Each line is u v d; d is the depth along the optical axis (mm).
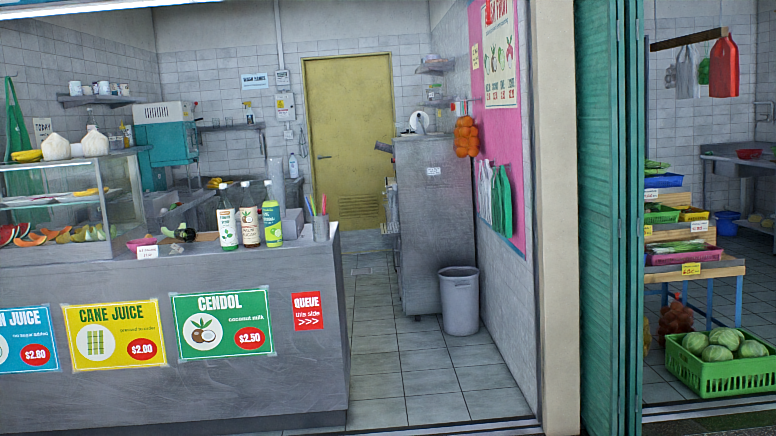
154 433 2811
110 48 4704
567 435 2601
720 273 3092
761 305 3958
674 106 6041
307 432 2799
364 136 6095
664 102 6030
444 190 3988
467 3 3676
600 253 2332
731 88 2957
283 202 5516
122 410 2753
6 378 2707
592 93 2261
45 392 2725
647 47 5929
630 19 2033
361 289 5033
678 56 3428
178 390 2745
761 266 4818
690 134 6097
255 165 6001
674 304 3366
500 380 3187
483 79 3378
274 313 2695
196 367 2728
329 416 2825
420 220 4019
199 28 5750
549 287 2477
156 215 4043
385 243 6297
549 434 2596
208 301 2674
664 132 6084
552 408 2575
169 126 4883
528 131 2517
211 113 5896
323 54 5835
